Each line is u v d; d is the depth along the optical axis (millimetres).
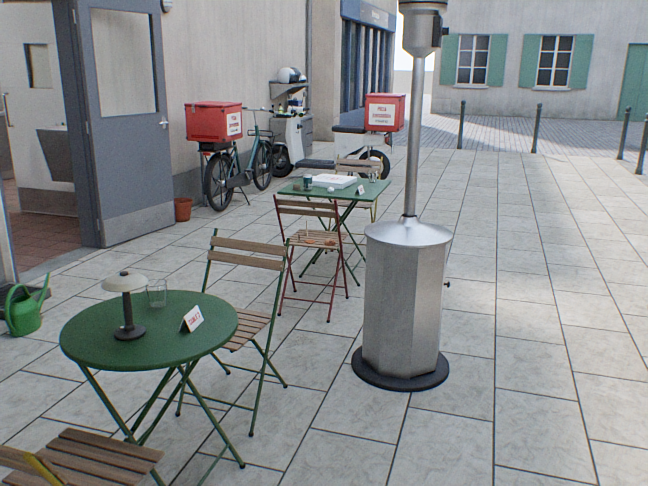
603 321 3662
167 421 2574
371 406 2713
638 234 5596
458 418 2634
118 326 1925
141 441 2364
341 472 2271
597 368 3090
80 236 5220
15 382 2862
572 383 2938
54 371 2966
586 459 2372
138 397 2752
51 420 2566
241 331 2436
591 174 8678
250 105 7578
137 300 2135
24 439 2435
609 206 6704
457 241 5271
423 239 2681
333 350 3236
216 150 5696
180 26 5740
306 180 3979
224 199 6711
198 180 6393
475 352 3238
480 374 3010
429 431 2536
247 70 7376
